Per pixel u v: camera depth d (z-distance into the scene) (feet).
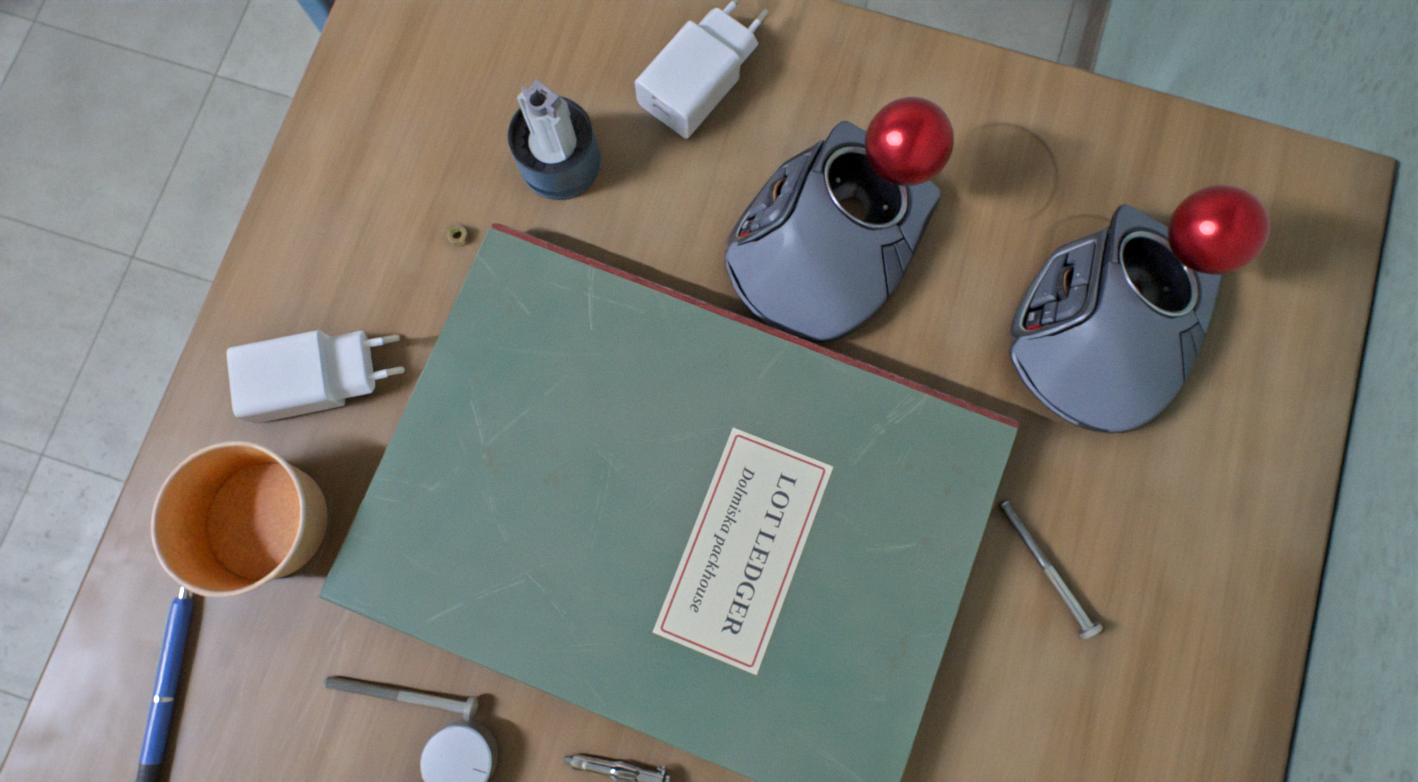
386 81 1.726
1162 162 1.689
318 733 1.504
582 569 1.475
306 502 1.467
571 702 1.437
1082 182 1.682
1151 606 1.537
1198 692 1.510
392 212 1.676
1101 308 1.477
